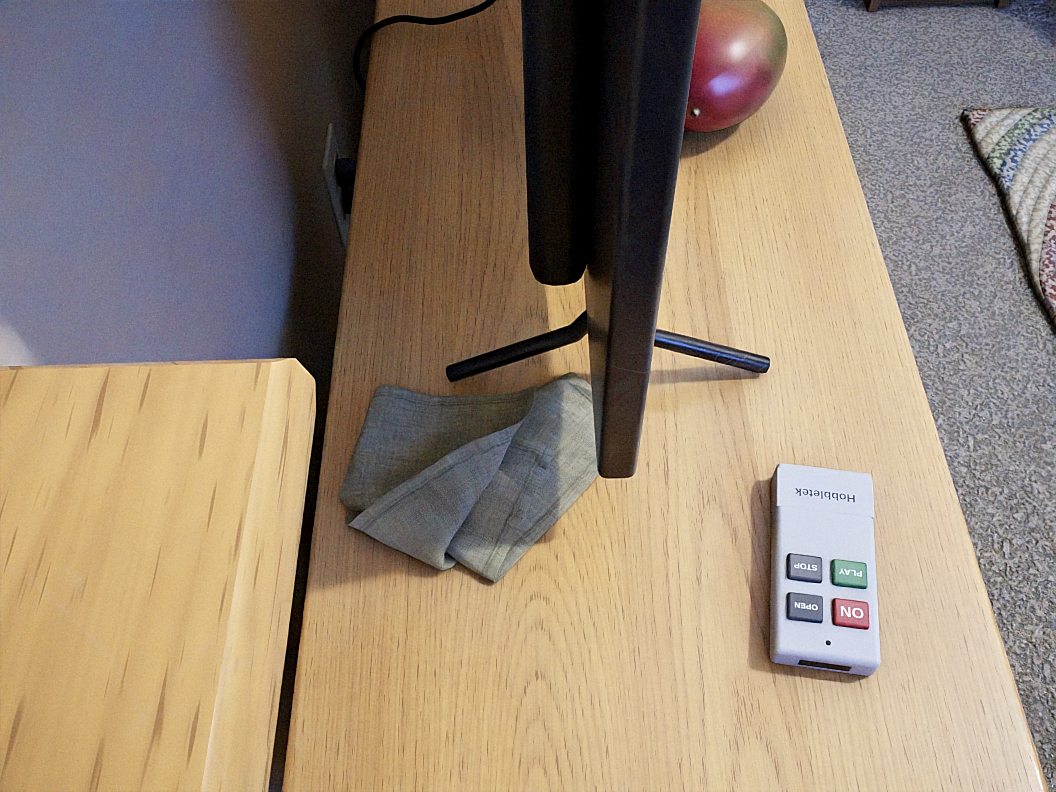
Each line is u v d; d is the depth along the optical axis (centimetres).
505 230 79.6
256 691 9.0
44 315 40.8
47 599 9.1
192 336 58.6
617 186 40.2
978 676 57.9
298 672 58.8
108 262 47.2
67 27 43.6
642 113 36.2
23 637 8.9
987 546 123.8
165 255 54.6
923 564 62.1
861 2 191.2
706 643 59.3
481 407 68.5
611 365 49.3
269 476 10.0
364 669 58.7
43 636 8.9
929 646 59.0
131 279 49.8
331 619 60.6
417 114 88.1
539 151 53.8
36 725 8.4
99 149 46.5
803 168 83.2
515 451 66.5
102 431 10.2
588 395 69.2
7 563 9.3
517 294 75.6
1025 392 137.3
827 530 61.2
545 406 68.2
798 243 78.2
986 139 165.4
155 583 9.2
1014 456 131.3
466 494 63.3
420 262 77.7
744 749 55.7
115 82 48.6
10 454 10.0
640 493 65.4
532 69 49.7
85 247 44.8
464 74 91.3
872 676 58.0
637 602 60.9
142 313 51.1
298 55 88.1
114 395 10.4
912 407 69.0
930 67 179.2
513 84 90.4
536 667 58.6
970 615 60.1
